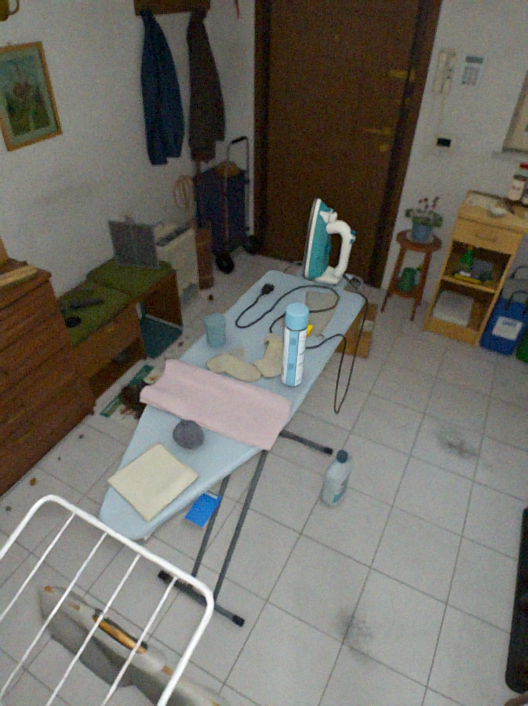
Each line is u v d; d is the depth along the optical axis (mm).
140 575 1670
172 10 2319
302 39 2453
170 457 1010
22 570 1666
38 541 1756
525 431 2230
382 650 1491
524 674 1377
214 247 3245
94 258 2479
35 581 1637
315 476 2019
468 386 2468
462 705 1365
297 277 1603
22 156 1885
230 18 2573
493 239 2269
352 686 1409
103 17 1986
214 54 2751
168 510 919
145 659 729
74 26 1875
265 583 1660
